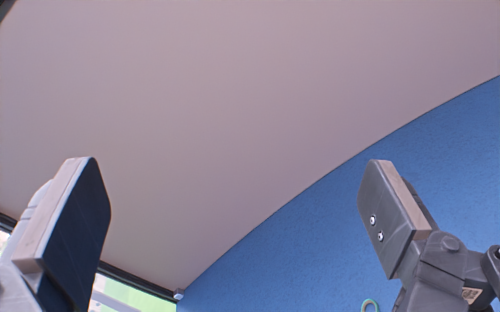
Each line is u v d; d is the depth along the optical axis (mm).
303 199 774
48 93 246
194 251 728
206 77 433
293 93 565
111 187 451
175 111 442
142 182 497
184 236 673
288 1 406
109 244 534
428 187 665
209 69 425
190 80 417
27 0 145
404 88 688
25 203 318
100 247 51
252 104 533
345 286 621
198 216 658
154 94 390
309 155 712
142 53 322
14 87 199
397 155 736
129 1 248
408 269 85
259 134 596
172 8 301
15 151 253
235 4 360
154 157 479
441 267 73
